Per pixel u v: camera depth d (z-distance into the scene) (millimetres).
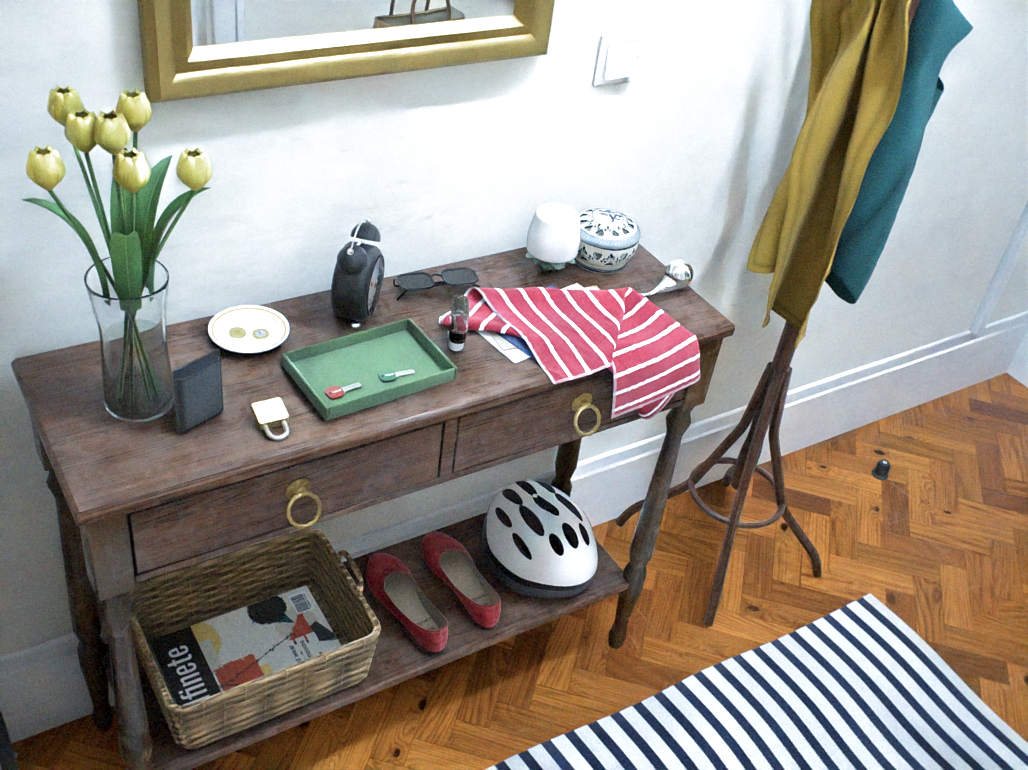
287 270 1649
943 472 2793
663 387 1707
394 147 1620
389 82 1551
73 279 1473
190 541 1408
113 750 1924
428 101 1604
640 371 1658
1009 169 2564
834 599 2411
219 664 1835
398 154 1631
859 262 1951
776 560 2481
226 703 1677
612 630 2209
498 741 2033
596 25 1684
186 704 1769
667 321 1697
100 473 1326
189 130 1435
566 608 2039
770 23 1876
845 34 1760
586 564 2005
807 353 2573
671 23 1760
